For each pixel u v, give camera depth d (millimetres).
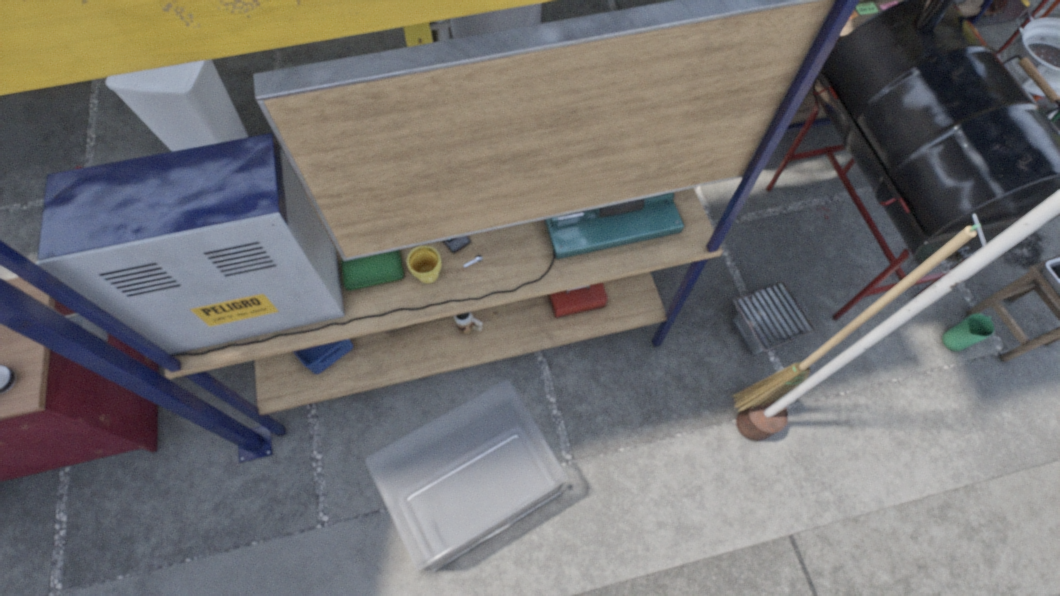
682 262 1988
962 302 2885
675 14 1134
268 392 2381
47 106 3422
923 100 2119
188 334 1750
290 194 1532
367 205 1380
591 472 2541
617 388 2700
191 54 943
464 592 2343
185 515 2467
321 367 2391
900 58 2192
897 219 2255
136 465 2554
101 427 2239
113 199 1400
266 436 2601
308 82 1060
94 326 1602
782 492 2505
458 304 1904
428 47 1097
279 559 2395
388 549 2410
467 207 1482
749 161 1611
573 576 2368
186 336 1757
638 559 2394
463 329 2427
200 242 1396
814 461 2560
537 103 1223
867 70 2271
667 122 1379
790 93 1372
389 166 1281
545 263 1969
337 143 1186
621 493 2504
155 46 916
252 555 2401
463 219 1523
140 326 1650
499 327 2502
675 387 2702
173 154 1457
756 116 1441
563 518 2461
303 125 1124
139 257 1391
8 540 2426
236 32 928
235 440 2414
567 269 1959
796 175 3212
